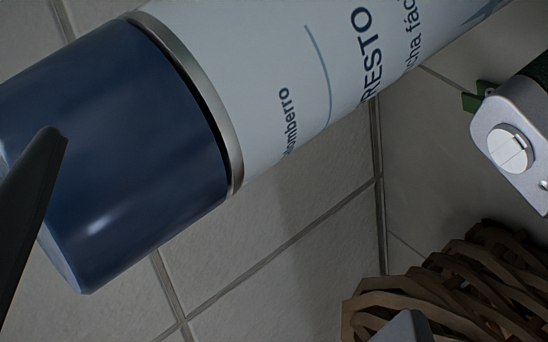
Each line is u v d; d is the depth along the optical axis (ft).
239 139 0.612
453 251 1.233
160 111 0.571
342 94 0.669
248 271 1.402
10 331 1.087
